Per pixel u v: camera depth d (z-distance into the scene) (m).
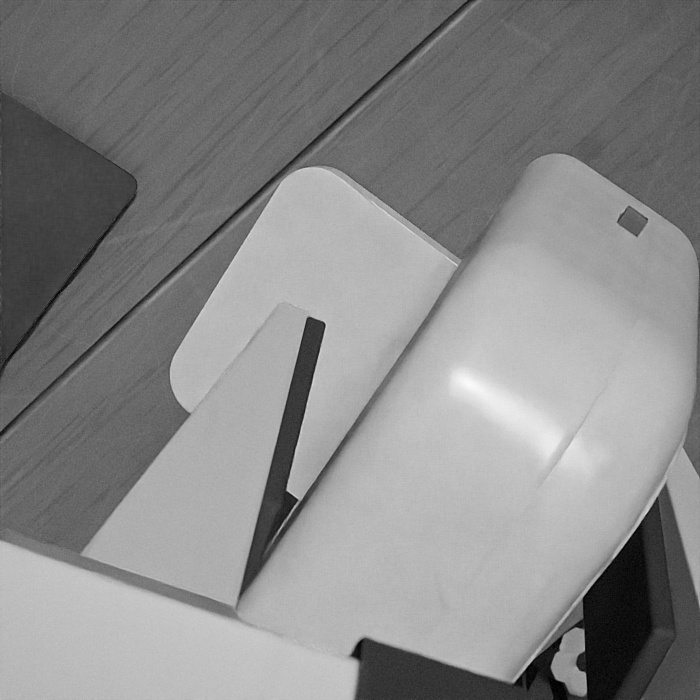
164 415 0.296
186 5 0.255
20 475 0.293
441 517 0.114
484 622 0.116
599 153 0.294
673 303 0.130
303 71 0.267
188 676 0.067
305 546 0.118
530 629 0.117
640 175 0.300
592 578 0.117
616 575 0.139
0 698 0.062
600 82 0.286
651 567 0.131
